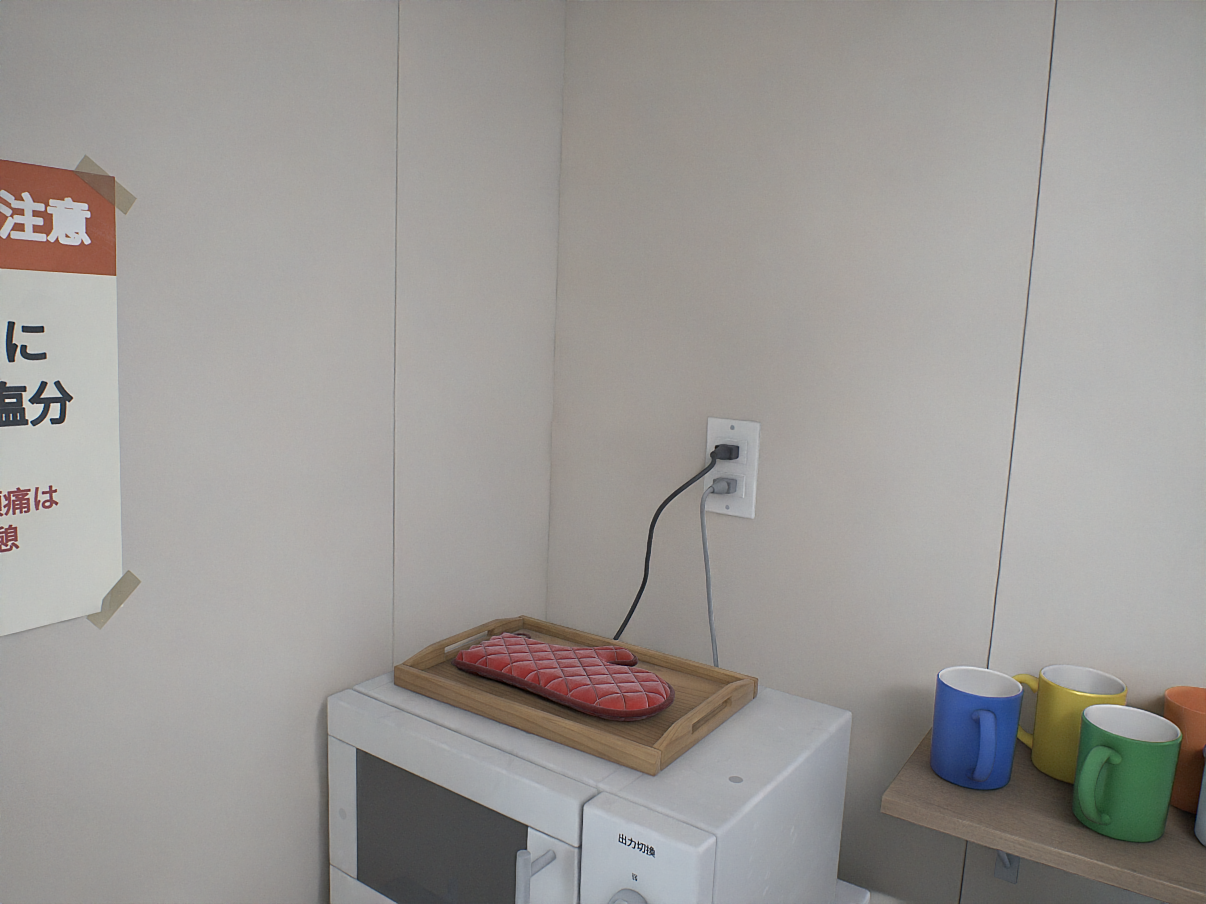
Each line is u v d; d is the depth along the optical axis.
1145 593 0.915
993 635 1.001
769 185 1.088
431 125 1.042
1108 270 0.904
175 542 0.838
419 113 1.025
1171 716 0.850
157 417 0.809
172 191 0.796
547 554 1.331
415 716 0.914
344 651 1.026
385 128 0.987
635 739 0.860
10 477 0.709
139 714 0.827
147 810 0.844
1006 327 0.962
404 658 1.108
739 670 1.178
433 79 1.036
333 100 0.926
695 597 1.202
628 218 1.198
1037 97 0.922
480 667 0.972
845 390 1.064
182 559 0.846
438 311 1.087
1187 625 0.897
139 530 0.807
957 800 0.855
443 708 0.930
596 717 0.903
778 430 1.115
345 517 1.005
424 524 1.110
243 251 0.862
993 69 0.941
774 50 1.067
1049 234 0.930
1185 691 0.885
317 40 0.901
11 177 0.686
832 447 1.080
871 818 1.100
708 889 0.725
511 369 1.213
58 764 0.769
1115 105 0.885
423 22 1.013
